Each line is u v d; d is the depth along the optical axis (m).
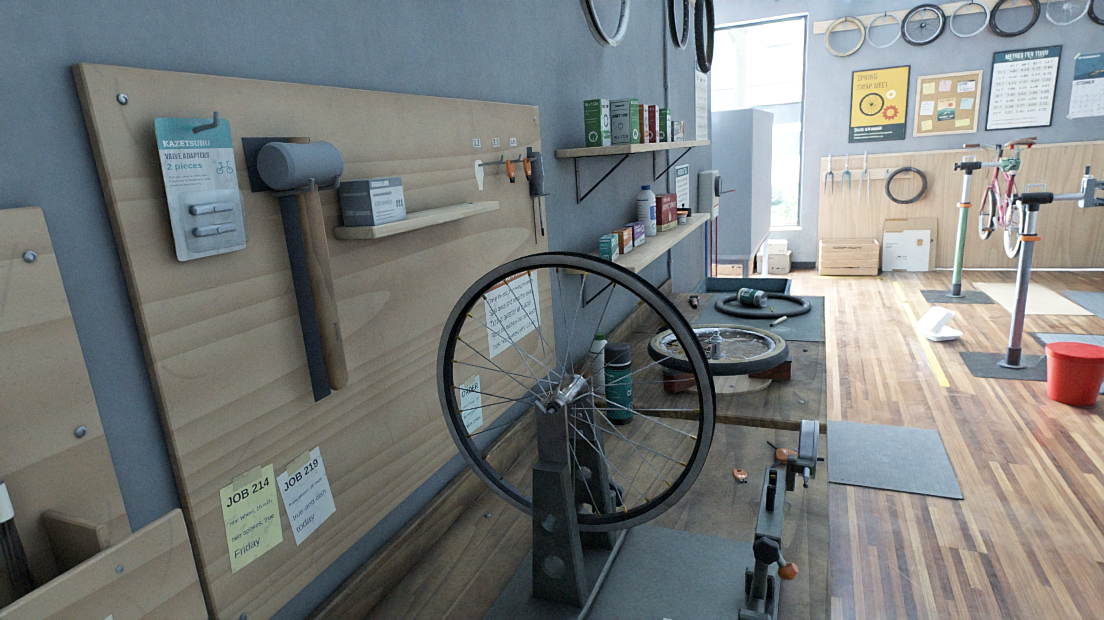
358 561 0.947
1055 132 6.071
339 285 0.863
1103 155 5.971
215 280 0.685
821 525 1.077
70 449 0.558
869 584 2.152
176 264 0.643
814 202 7.061
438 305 1.092
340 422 0.876
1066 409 3.328
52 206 0.552
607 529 0.908
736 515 1.122
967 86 6.231
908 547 2.326
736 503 1.159
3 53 0.515
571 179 1.696
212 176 0.659
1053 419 3.228
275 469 0.772
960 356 4.187
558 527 0.853
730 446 1.376
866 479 2.788
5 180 0.520
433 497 1.130
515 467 1.352
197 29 0.672
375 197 0.832
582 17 1.724
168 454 0.660
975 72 6.172
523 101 1.406
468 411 1.201
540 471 0.838
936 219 6.628
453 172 1.120
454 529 1.142
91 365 0.586
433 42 1.075
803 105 6.937
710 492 1.202
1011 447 2.982
